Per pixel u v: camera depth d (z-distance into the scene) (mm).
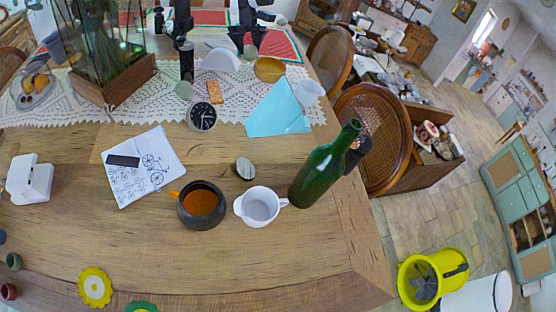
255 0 553
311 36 2785
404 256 1269
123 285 342
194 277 393
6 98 509
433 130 1193
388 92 644
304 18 2688
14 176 304
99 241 379
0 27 725
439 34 2876
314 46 1156
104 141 527
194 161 554
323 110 772
